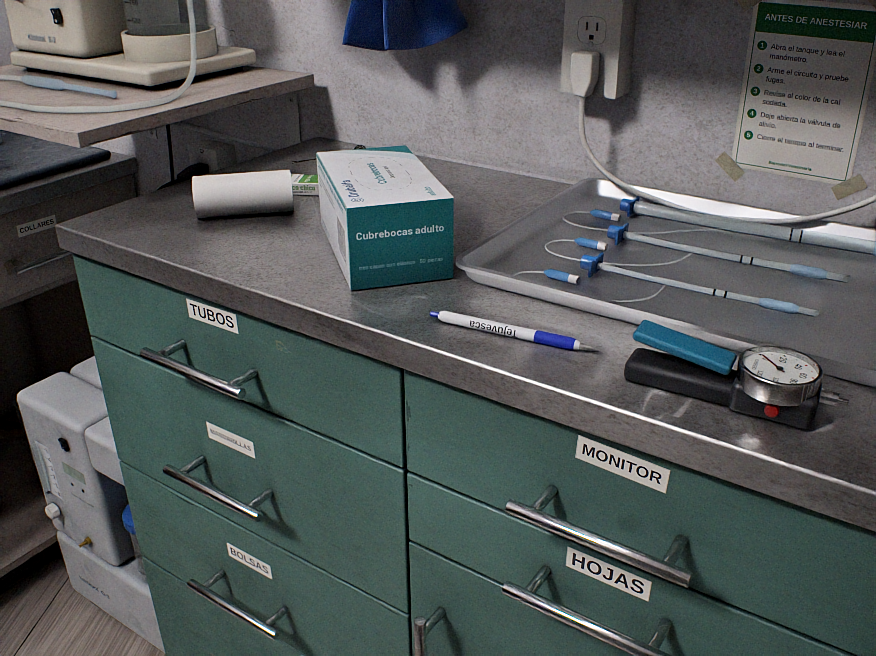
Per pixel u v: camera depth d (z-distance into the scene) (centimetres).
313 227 92.2
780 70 86.8
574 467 65.6
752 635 62.1
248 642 109.6
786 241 87.8
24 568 166.0
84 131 91.8
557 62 100.9
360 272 76.6
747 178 93.4
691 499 60.5
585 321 71.7
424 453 75.0
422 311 73.5
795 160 89.5
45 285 148.8
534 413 64.1
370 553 85.7
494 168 112.0
